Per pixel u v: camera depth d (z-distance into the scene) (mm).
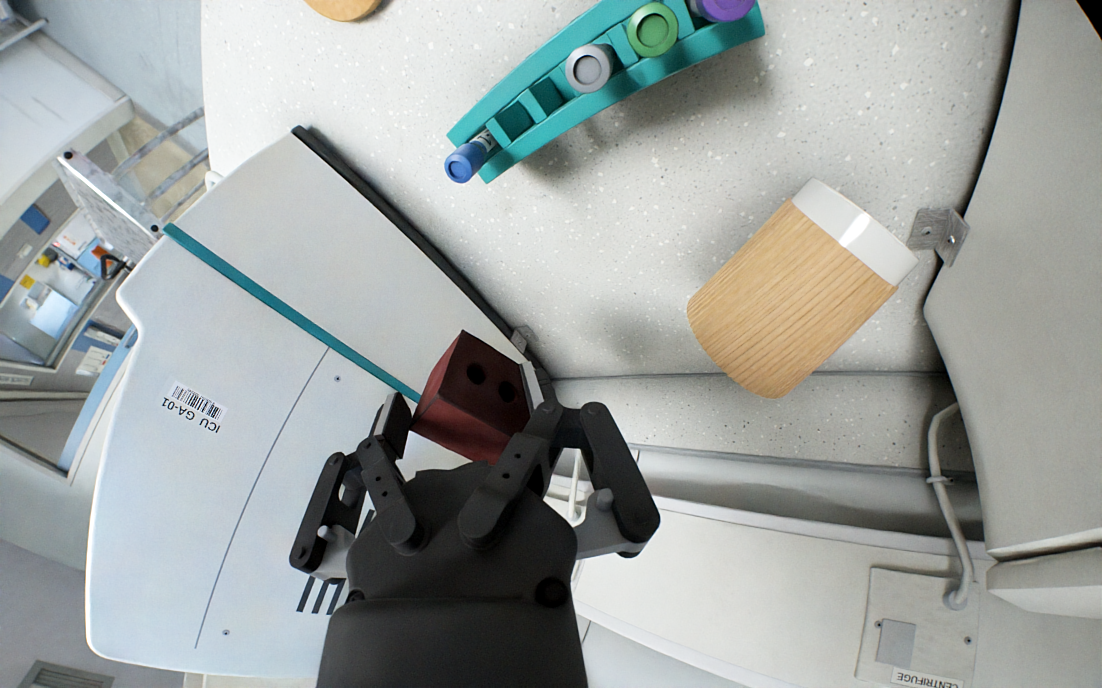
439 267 270
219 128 163
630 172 137
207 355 138
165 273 113
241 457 156
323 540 96
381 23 87
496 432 142
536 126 102
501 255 250
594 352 333
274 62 108
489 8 75
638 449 299
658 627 175
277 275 166
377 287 223
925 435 95
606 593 219
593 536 78
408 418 165
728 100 75
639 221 165
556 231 203
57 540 594
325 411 199
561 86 103
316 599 188
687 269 179
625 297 235
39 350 1801
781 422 196
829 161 68
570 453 365
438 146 163
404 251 238
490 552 77
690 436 258
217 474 144
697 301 158
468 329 298
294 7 74
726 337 135
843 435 150
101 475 92
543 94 95
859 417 143
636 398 325
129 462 105
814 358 103
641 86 69
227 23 75
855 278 67
